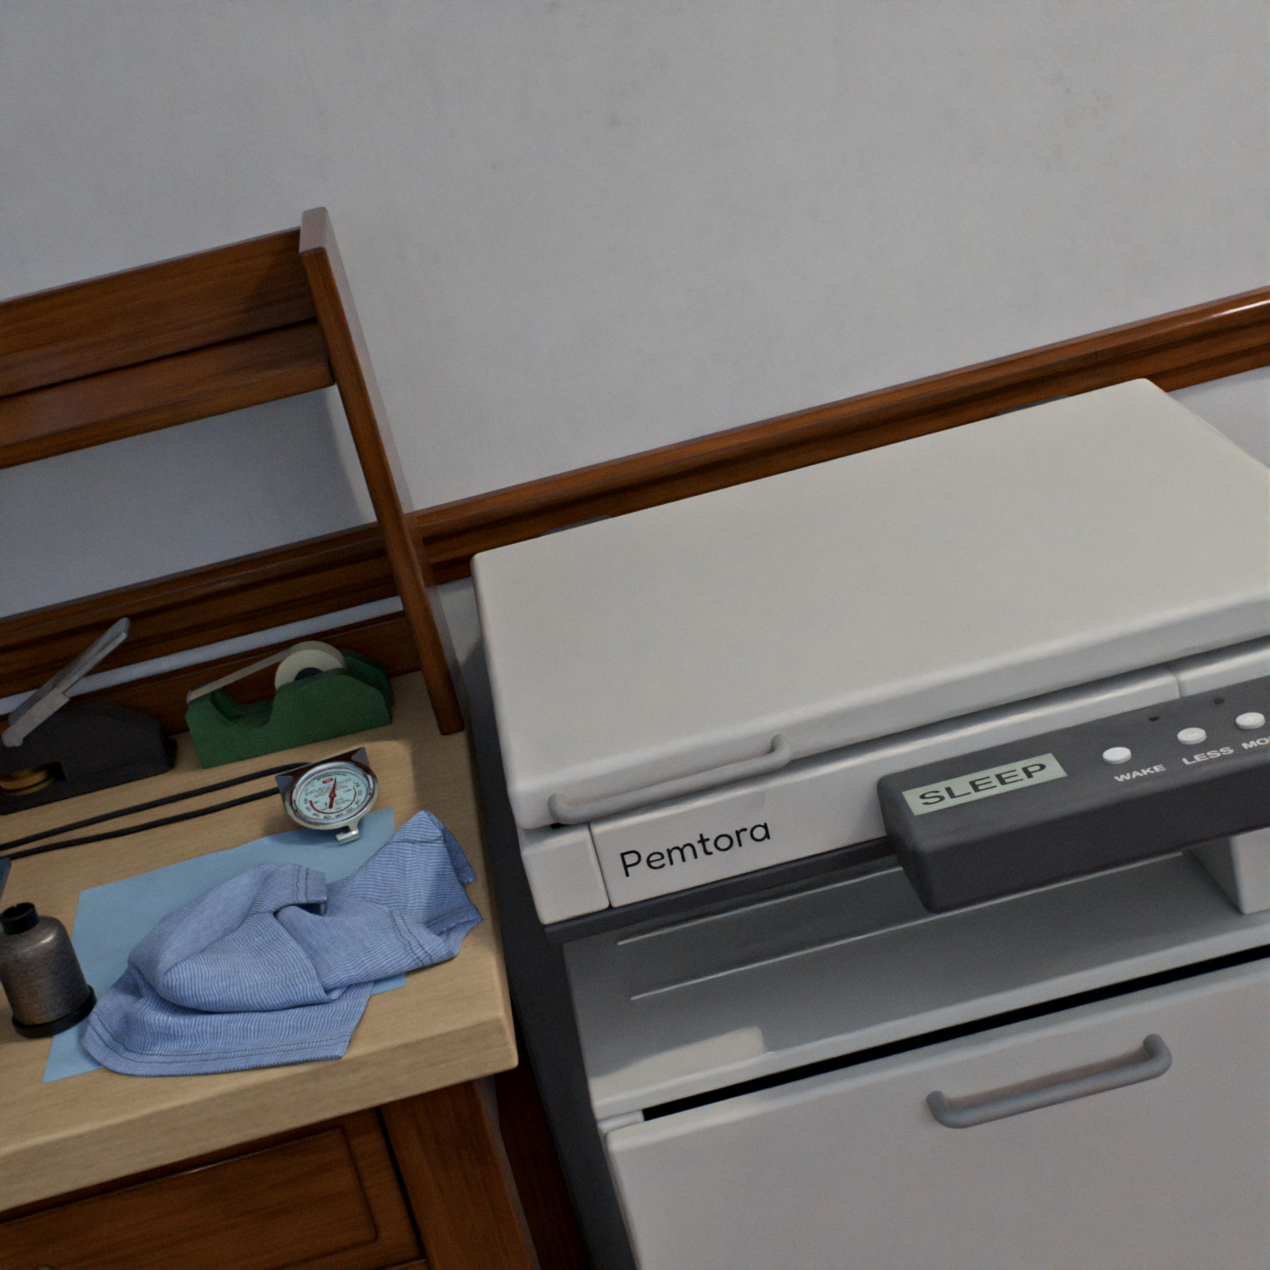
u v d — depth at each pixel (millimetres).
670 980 1589
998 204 1868
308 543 1884
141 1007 1406
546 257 1840
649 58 1796
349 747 1786
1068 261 1891
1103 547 1542
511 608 1700
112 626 1819
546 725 1484
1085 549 1546
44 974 1451
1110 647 1423
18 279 1799
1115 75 1844
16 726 1801
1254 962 1481
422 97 1786
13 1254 1416
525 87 1793
